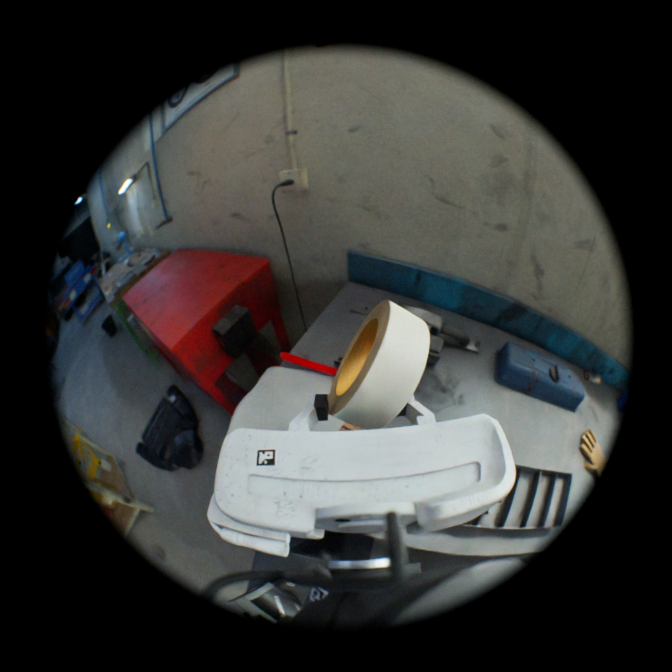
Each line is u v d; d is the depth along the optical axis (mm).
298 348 631
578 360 475
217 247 1120
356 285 814
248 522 90
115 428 1167
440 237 589
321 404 181
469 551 235
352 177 575
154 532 644
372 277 770
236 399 1231
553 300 478
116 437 1109
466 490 91
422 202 540
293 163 590
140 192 1074
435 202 520
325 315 715
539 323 527
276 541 88
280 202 750
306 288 1026
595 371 424
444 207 517
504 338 613
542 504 242
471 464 109
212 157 670
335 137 486
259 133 535
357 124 428
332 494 108
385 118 383
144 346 1436
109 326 1940
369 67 238
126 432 1171
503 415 446
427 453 122
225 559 673
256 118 480
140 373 1609
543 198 311
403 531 307
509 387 495
